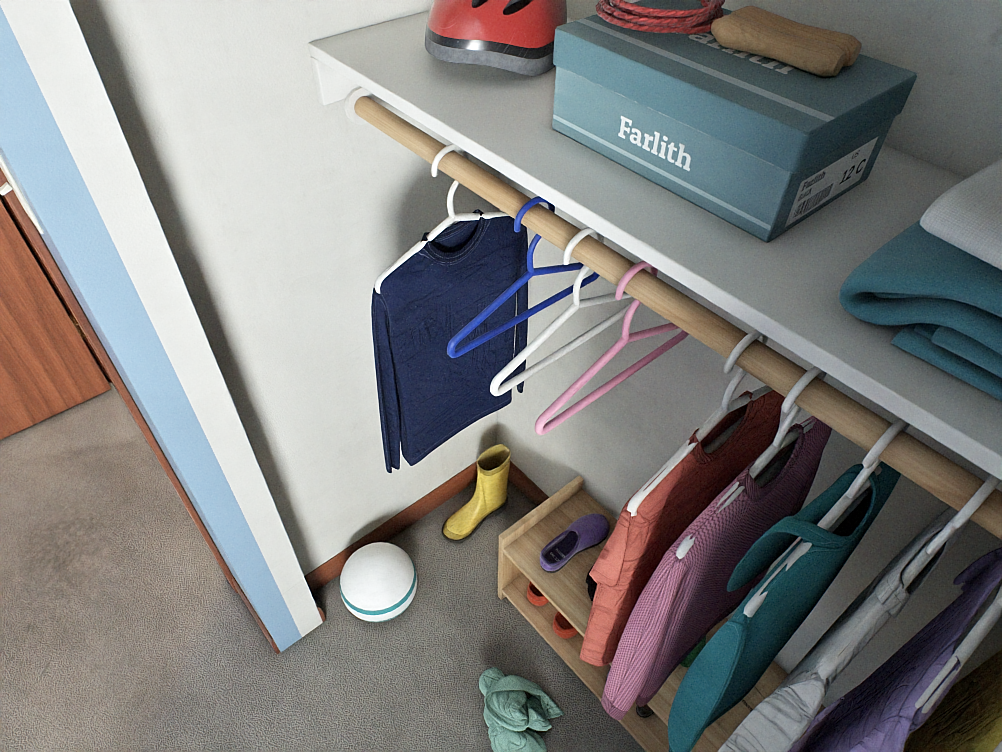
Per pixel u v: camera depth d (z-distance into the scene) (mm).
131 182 812
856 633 600
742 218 641
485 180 869
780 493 795
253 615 1660
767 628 685
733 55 660
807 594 705
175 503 1941
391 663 1639
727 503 684
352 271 1246
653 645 786
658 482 714
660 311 722
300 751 1504
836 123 574
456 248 1043
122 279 871
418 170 1215
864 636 602
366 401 1482
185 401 1044
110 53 805
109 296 872
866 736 607
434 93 845
